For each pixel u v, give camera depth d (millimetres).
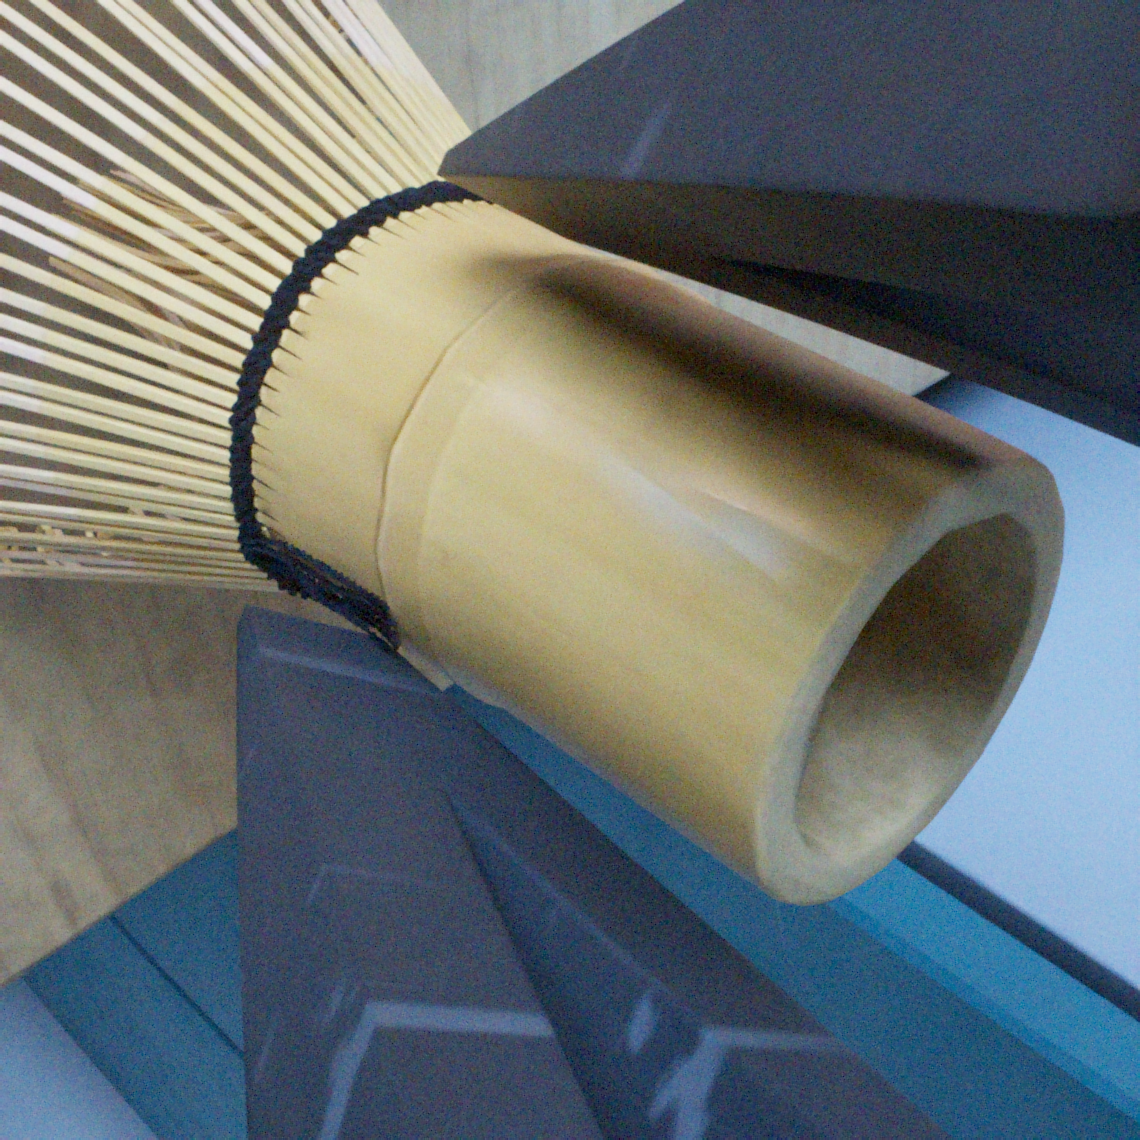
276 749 78
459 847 78
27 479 104
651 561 77
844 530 73
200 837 186
